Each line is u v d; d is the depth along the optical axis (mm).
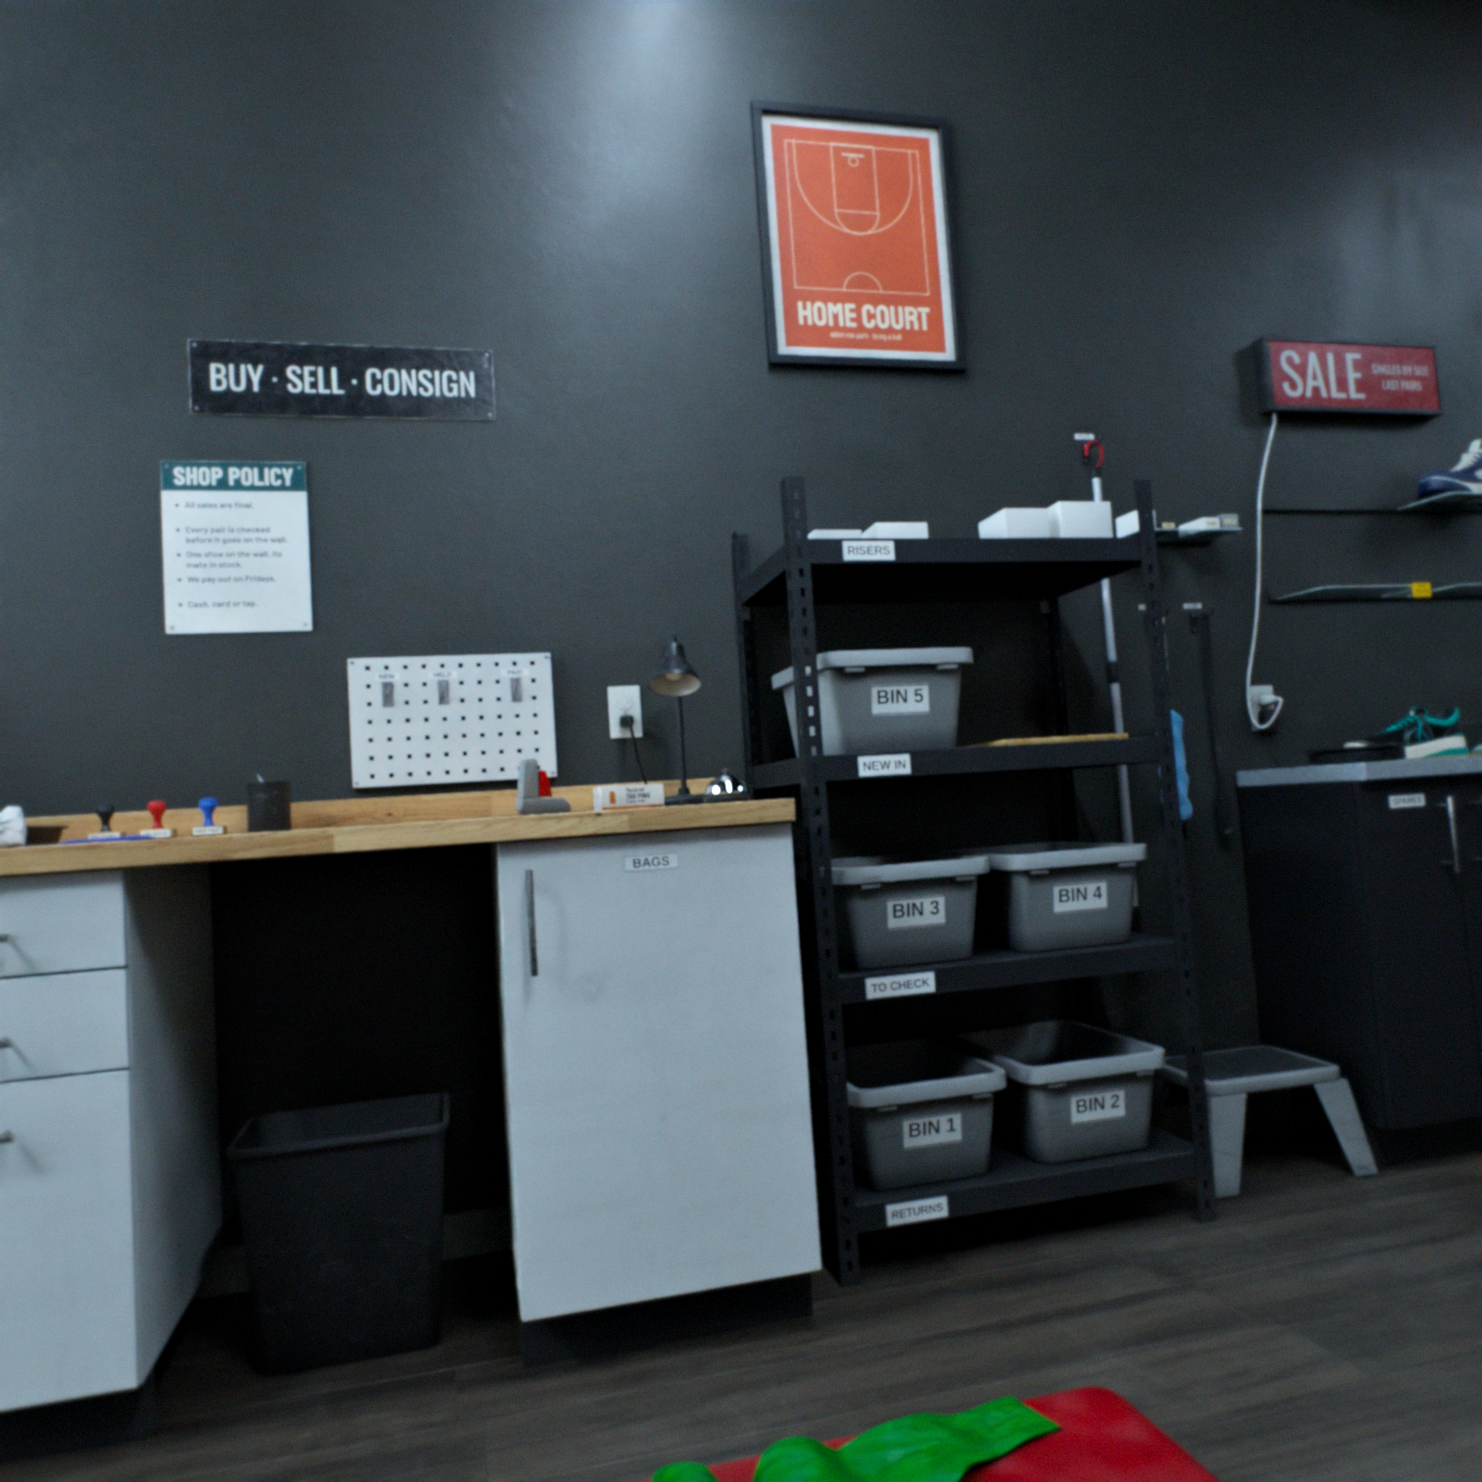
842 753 2201
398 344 2437
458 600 2425
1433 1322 1781
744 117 2676
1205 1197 2243
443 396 2447
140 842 1663
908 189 2761
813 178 2701
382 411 2413
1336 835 2531
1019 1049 2589
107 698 2243
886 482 2691
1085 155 2899
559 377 2517
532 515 2478
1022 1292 1982
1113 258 2896
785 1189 1882
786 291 2661
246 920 2273
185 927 2031
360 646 2368
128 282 2313
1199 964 2795
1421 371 3057
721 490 2589
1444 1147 2526
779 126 2690
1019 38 2879
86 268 2296
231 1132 2235
